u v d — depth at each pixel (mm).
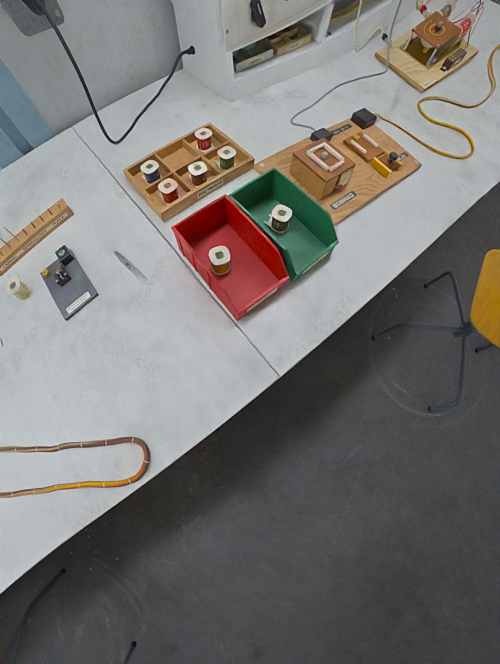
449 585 1161
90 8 505
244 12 482
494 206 1674
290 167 540
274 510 1248
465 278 1533
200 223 496
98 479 436
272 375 481
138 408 464
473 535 1213
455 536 1211
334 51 668
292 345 492
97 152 587
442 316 1473
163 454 449
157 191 553
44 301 502
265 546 1207
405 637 1112
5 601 1114
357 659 1090
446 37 645
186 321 498
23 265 519
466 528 1220
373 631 1114
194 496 1256
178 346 488
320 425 1339
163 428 458
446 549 1197
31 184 567
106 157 583
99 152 587
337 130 594
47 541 407
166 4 565
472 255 1573
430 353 1425
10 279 472
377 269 528
